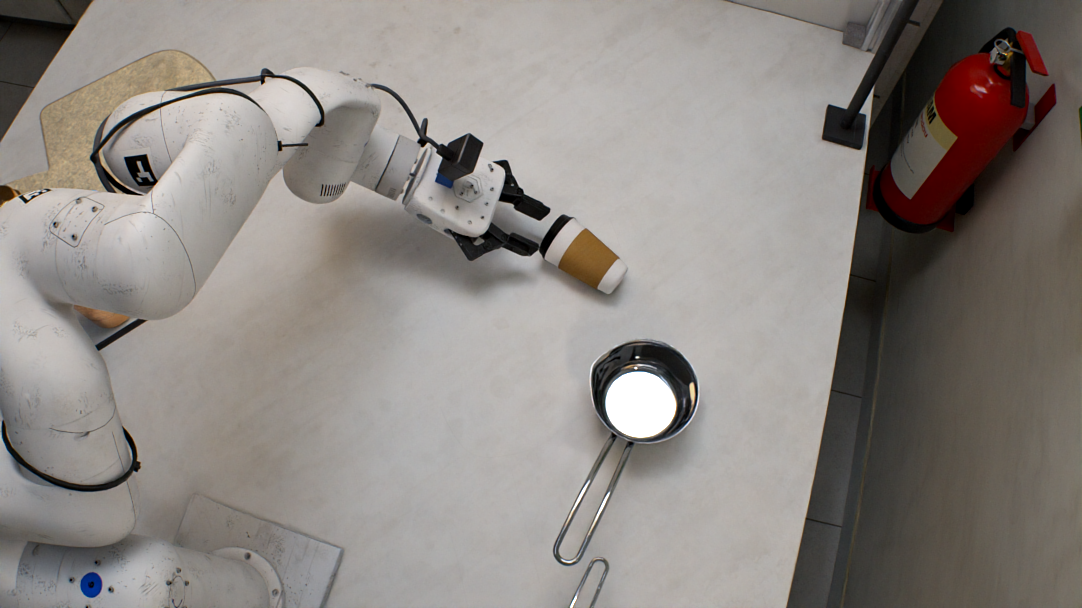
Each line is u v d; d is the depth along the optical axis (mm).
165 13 1227
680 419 936
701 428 952
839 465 1675
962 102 1111
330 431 955
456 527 910
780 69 1160
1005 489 983
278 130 700
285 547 887
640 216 1064
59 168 1091
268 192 1087
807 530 1623
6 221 505
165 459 942
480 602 877
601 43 1180
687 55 1170
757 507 914
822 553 1603
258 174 579
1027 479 931
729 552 895
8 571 569
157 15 1226
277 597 855
